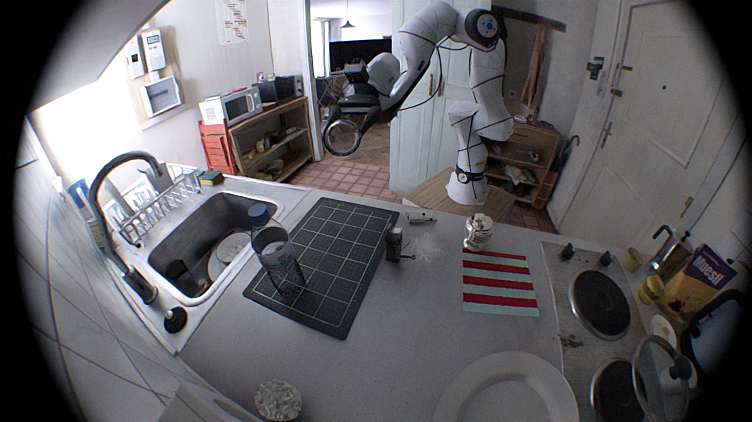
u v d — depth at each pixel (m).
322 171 2.641
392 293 0.425
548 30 1.274
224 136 1.553
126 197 0.696
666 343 0.165
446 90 1.503
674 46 0.383
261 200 0.671
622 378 0.213
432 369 0.309
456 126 0.781
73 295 0.088
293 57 2.079
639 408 0.155
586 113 1.428
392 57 0.533
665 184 0.620
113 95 0.720
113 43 0.181
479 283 0.436
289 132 2.367
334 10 4.636
